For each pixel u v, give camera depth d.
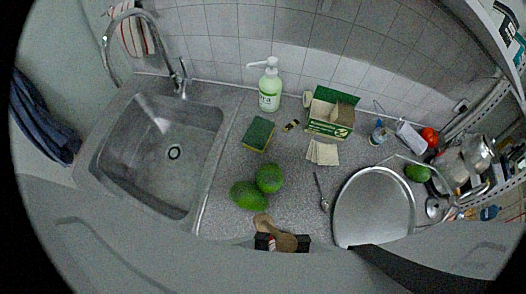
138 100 0.511
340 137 0.455
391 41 0.326
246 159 0.407
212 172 0.370
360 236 0.296
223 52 0.454
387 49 0.347
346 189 0.375
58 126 0.201
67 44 0.216
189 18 0.361
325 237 0.301
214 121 0.571
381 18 0.288
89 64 0.408
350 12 0.300
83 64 0.364
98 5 0.255
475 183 0.312
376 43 0.344
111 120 0.404
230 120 0.470
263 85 0.423
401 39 0.311
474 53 0.219
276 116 0.502
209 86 0.549
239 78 0.536
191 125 0.628
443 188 0.309
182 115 0.581
